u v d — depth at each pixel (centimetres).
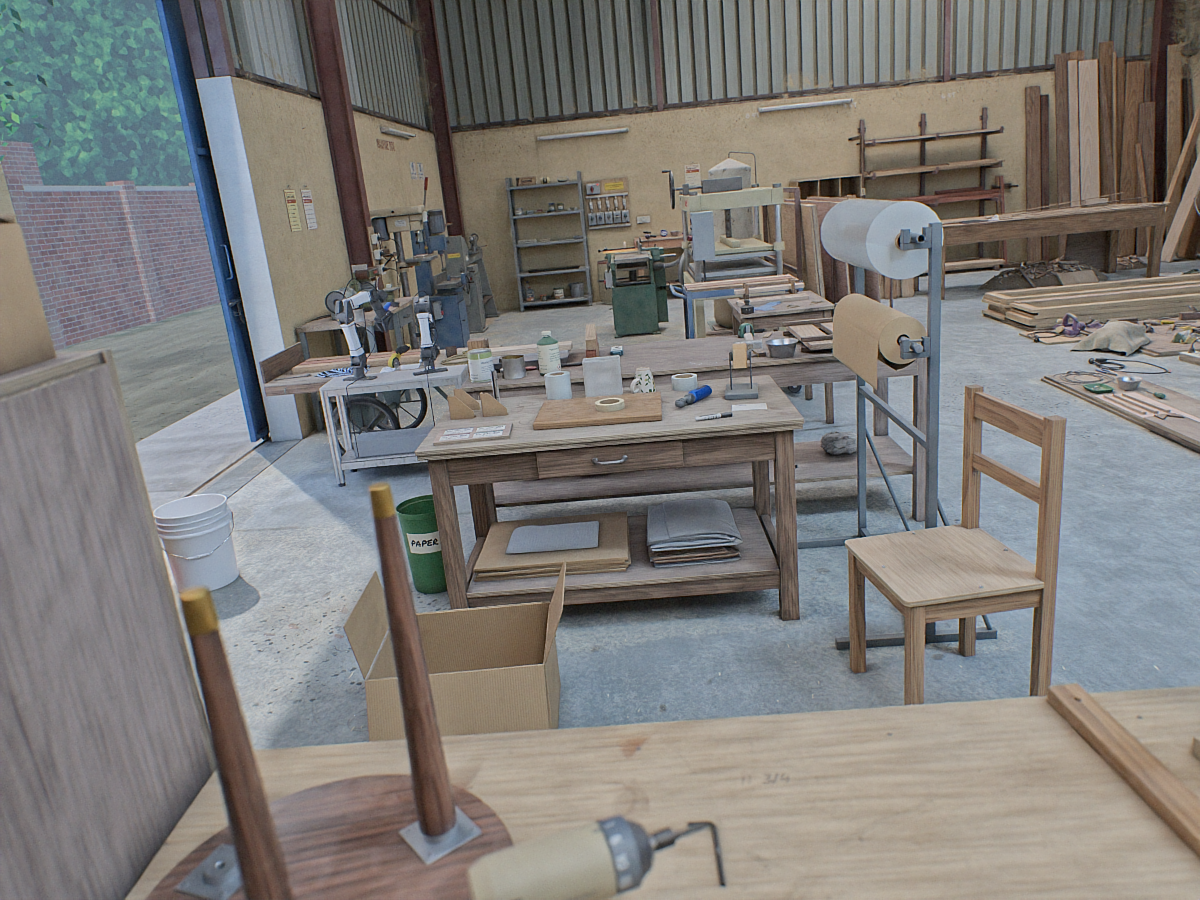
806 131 1170.4
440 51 1161.7
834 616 308.2
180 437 671.6
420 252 895.7
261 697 292.2
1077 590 309.8
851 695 261.4
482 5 1144.6
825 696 262.1
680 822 97.6
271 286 597.2
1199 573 313.4
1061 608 298.8
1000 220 945.3
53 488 90.6
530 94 1176.9
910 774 101.6
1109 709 109.8
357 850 95.1
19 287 93.8
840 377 364.2
